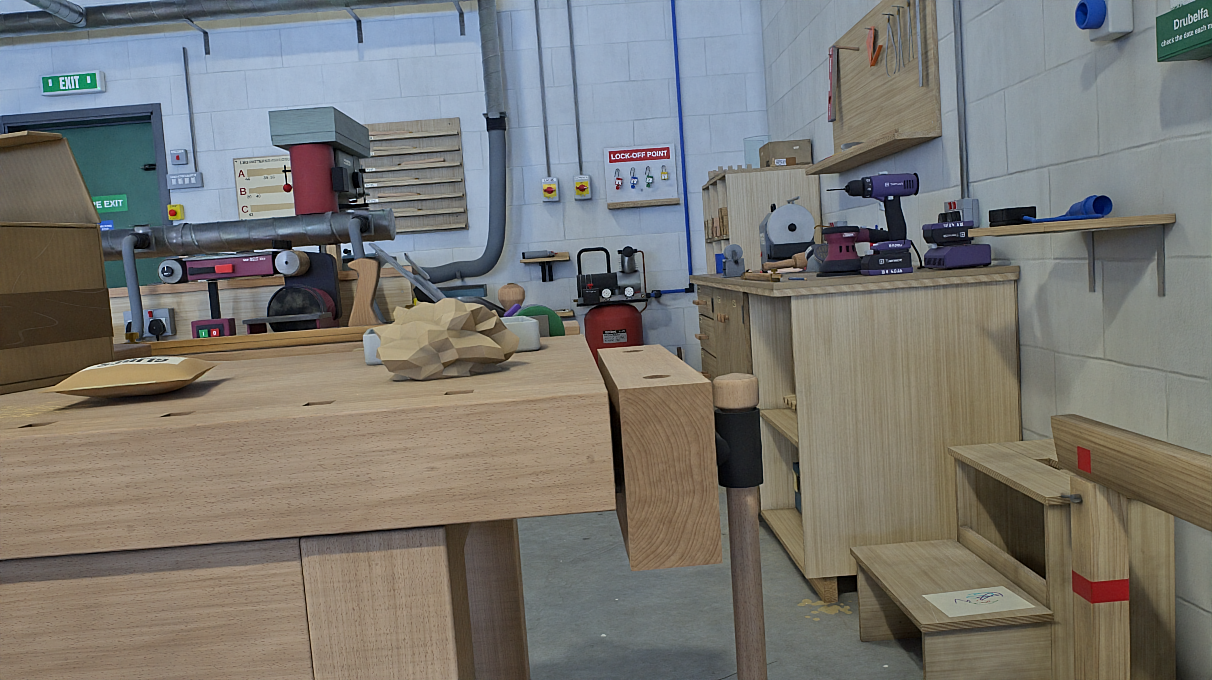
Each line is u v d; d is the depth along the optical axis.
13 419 0.676
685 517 0.613
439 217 5.567
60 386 0.714
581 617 2.588
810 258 3.328
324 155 3.133
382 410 0.593
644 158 5.553
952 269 2.510
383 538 0.612
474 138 5.546
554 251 5.610
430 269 5.466
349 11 5.265
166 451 0.588
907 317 2.476
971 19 2.634
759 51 5.528
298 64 5.493
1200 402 1.752
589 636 2.451
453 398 0.617
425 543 0.613
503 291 1.336
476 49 5.502
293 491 0.594
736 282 3.038
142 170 5.702
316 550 0.610
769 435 3.158
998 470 2.014
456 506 0.600
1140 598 1.821
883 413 2.497
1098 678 1.514
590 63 5.519
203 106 5.505
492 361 0.756
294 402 0.657
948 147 2.872
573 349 0.917
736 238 4.454
